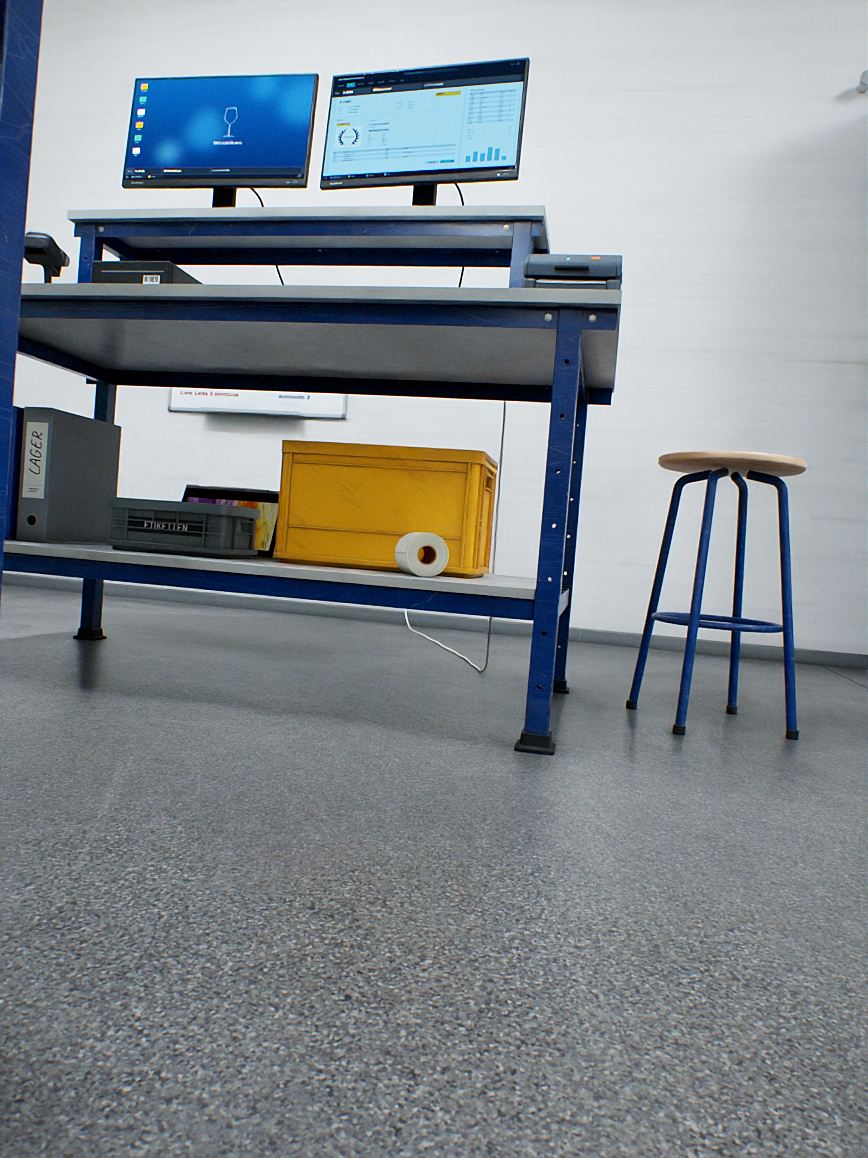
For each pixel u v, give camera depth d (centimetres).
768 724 198.4
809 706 230.5
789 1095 56.9
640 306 354.1
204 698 177.4
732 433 347.5
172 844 94.3
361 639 306.6
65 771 118.2
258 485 390.4
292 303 161.3
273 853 94.2
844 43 335.6
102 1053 55.8
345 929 77.1
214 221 217.7
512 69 208.9
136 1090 52.4
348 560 185.0
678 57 348.9
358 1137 49.9
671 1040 62.8
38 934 71.2
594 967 73.4
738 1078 58.5
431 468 181.2
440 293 152.7
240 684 197.1
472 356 195.5
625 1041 62.2
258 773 125.2
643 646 203.1
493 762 142.9
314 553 186.9
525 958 74.2
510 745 156.5
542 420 363.3
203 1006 62.5
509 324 152.9
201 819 103.3
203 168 226.1
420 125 214.8
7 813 99.5
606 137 355.6
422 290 153.4
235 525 186.4
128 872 85.7
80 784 112.9
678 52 348.8
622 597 357.9
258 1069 55.6
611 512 358.1
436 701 195.3
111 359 232.1
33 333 205.9
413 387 232.8
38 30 56.3
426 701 194.3
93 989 63.5
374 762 136.8
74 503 204.1
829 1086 58.2
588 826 112.5
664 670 285.2
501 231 202.7
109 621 299.9
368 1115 51.9
